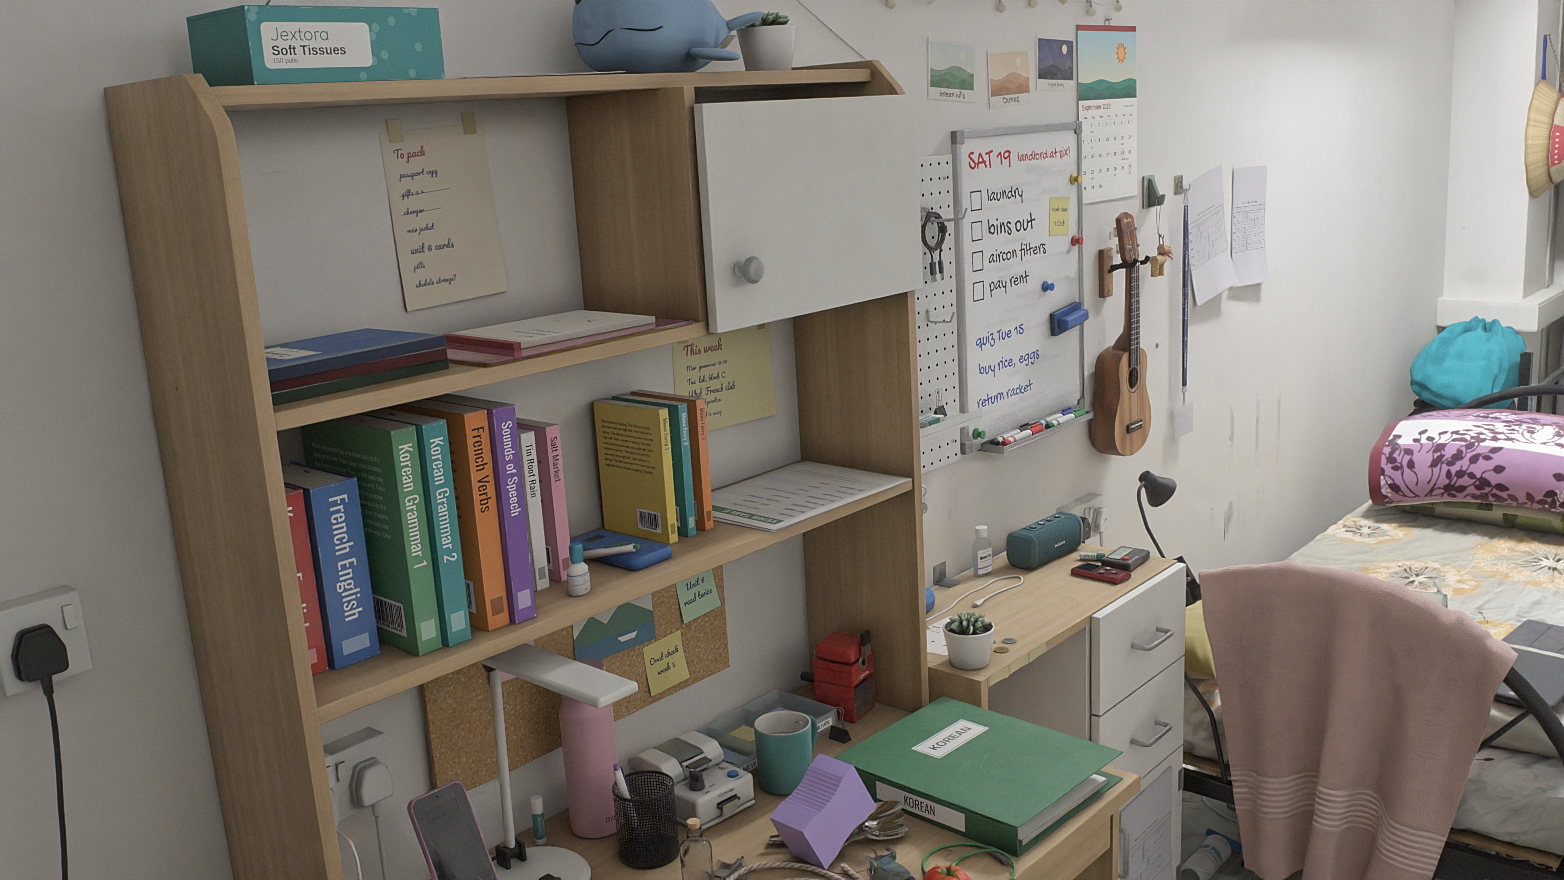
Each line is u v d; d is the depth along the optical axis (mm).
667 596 1990
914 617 2094
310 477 1435
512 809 1838
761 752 1897
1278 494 3783
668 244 1681
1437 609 2331
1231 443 3499
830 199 1794
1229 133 3293
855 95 1964
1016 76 2561
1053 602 2409
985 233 2526
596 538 1776
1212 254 3282
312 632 1405
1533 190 4504
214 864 1519
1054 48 2651
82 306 1348
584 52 1679
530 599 1538
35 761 1359
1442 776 2371
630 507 1824
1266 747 2554
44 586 1349
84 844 1405
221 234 1219
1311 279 3797
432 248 1627
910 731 1980
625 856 1739
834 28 2158
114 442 1387
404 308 1610
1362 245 4083
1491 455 3516
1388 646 2384
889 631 2135
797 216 1749
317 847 1353
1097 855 1897
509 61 1702
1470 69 4549
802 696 2225
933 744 1934
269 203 1469
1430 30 4368
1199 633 2767
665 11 1641
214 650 1424
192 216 1251
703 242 1648
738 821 1838
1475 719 2322
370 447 1426
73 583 1370
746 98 2004
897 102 1879
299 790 1353
